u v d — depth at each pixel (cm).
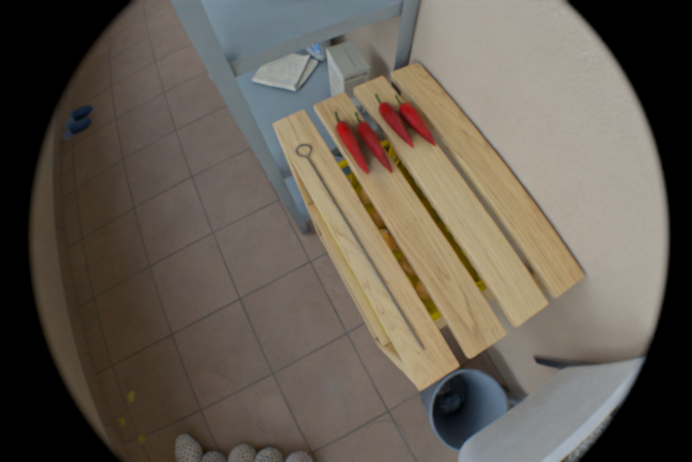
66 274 115.3
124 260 121.5
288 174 77.9
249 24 44.9
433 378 39.1
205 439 99.4
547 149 40.4
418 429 100.0
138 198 130.9
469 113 52.7
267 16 45.4
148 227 126.1
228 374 106.9
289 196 87.9
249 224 125.5
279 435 100.1
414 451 97.6
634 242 32.8
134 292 117.0
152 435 99.2
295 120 52.7
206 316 113.9
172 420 101.4
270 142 79.5
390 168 47.7
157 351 109.5
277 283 117.4
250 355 109.1
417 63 56.7
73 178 136.1
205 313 114.2
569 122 34.8
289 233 123.9
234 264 120.2
